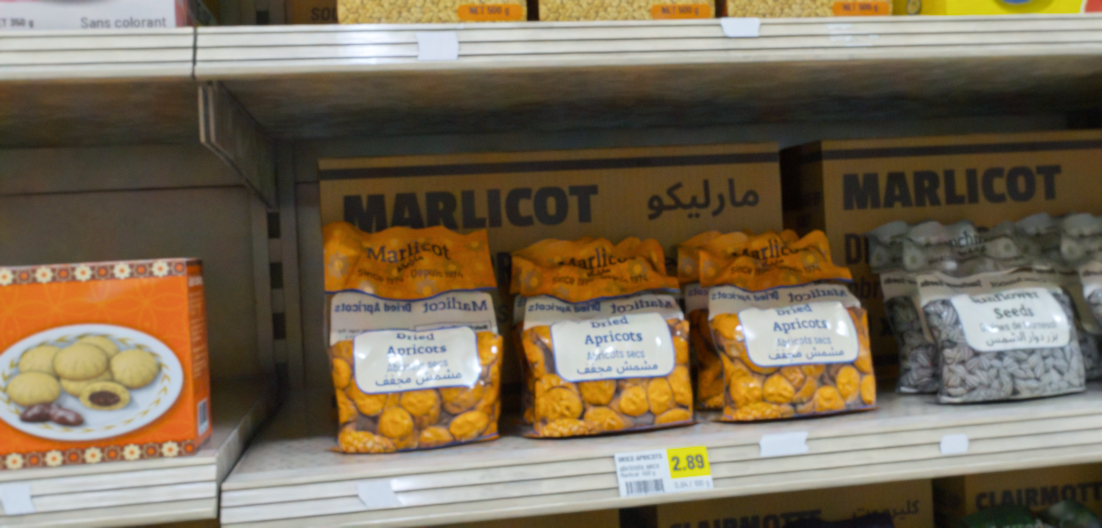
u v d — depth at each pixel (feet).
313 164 3.616
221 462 2.198
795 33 2.320
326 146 3.624
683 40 2.277
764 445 2.311
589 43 2.241
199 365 2.222
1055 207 3.211
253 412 2.780
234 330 3.568
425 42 2.181
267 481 2.141
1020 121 4.065
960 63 2.646
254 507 2.119
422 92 2.657
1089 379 2.899
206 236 3.555
